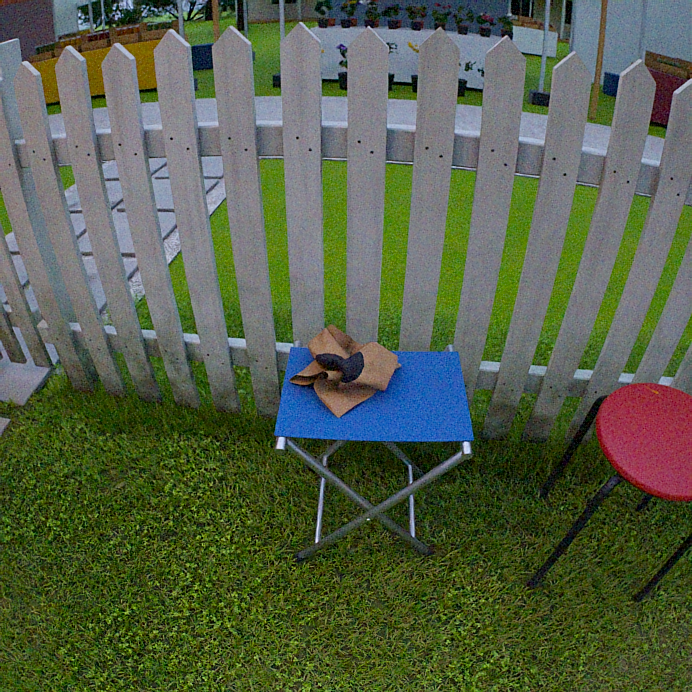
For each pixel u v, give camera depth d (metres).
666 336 1.057
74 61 0.855
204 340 1.290
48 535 1.151
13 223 1.142
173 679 0.870
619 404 0.909
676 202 0.855
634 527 1.124
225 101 0.892
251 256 1.110
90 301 1.269
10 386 1.589
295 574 1.092
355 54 0.803
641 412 0.889
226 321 1.852
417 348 1.201
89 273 2.175
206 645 0.955
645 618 0.924
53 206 1.094
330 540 1.057
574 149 0.841
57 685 0.816
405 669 0.910
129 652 0.894
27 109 0.934
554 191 0.904
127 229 2.515
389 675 0.902
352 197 0.987
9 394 1.558
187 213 1.063
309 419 0.905
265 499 1.259
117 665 0.878
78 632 0.945
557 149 0.849
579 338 1.107
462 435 0.867
